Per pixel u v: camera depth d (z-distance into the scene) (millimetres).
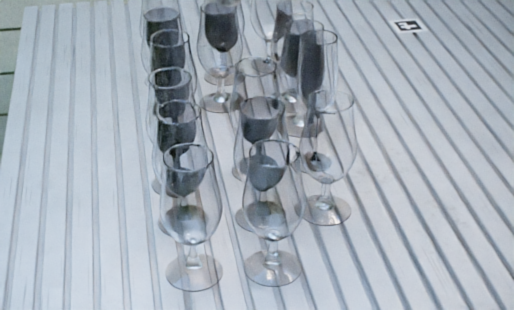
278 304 1050
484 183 1235
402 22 1717
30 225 1182
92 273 1093
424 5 1787
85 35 1711
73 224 1181
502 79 1501
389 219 1169
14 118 1436
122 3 1845
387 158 1313
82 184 1263
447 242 1123
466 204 1208
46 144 1385
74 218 1193
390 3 1818
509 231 1139
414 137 1347
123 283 1092
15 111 1456
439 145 1325
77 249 1134
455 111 1414
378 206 1195
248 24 1732
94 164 1330
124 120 1419
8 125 1417
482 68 1558
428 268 1081
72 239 1153
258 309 1027
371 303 1047
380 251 1130
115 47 1659
